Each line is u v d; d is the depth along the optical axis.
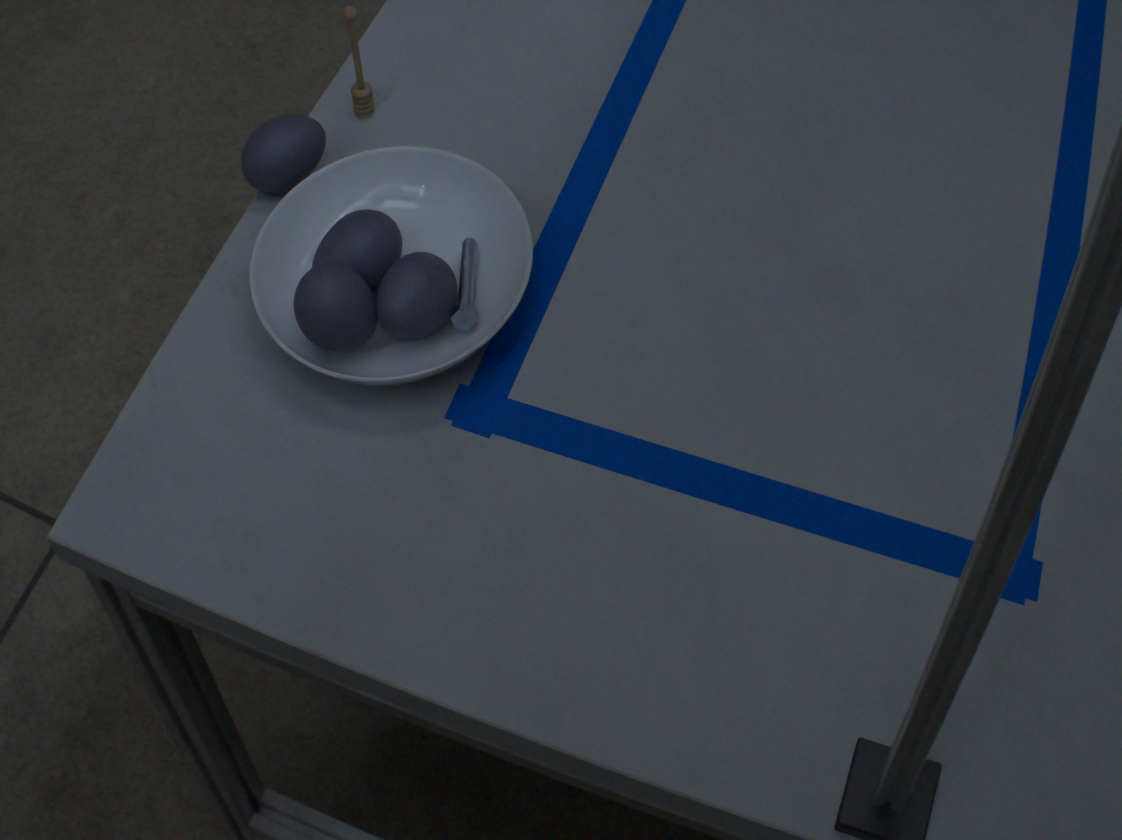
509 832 1.580
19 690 1.678
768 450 1.009
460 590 0.944
